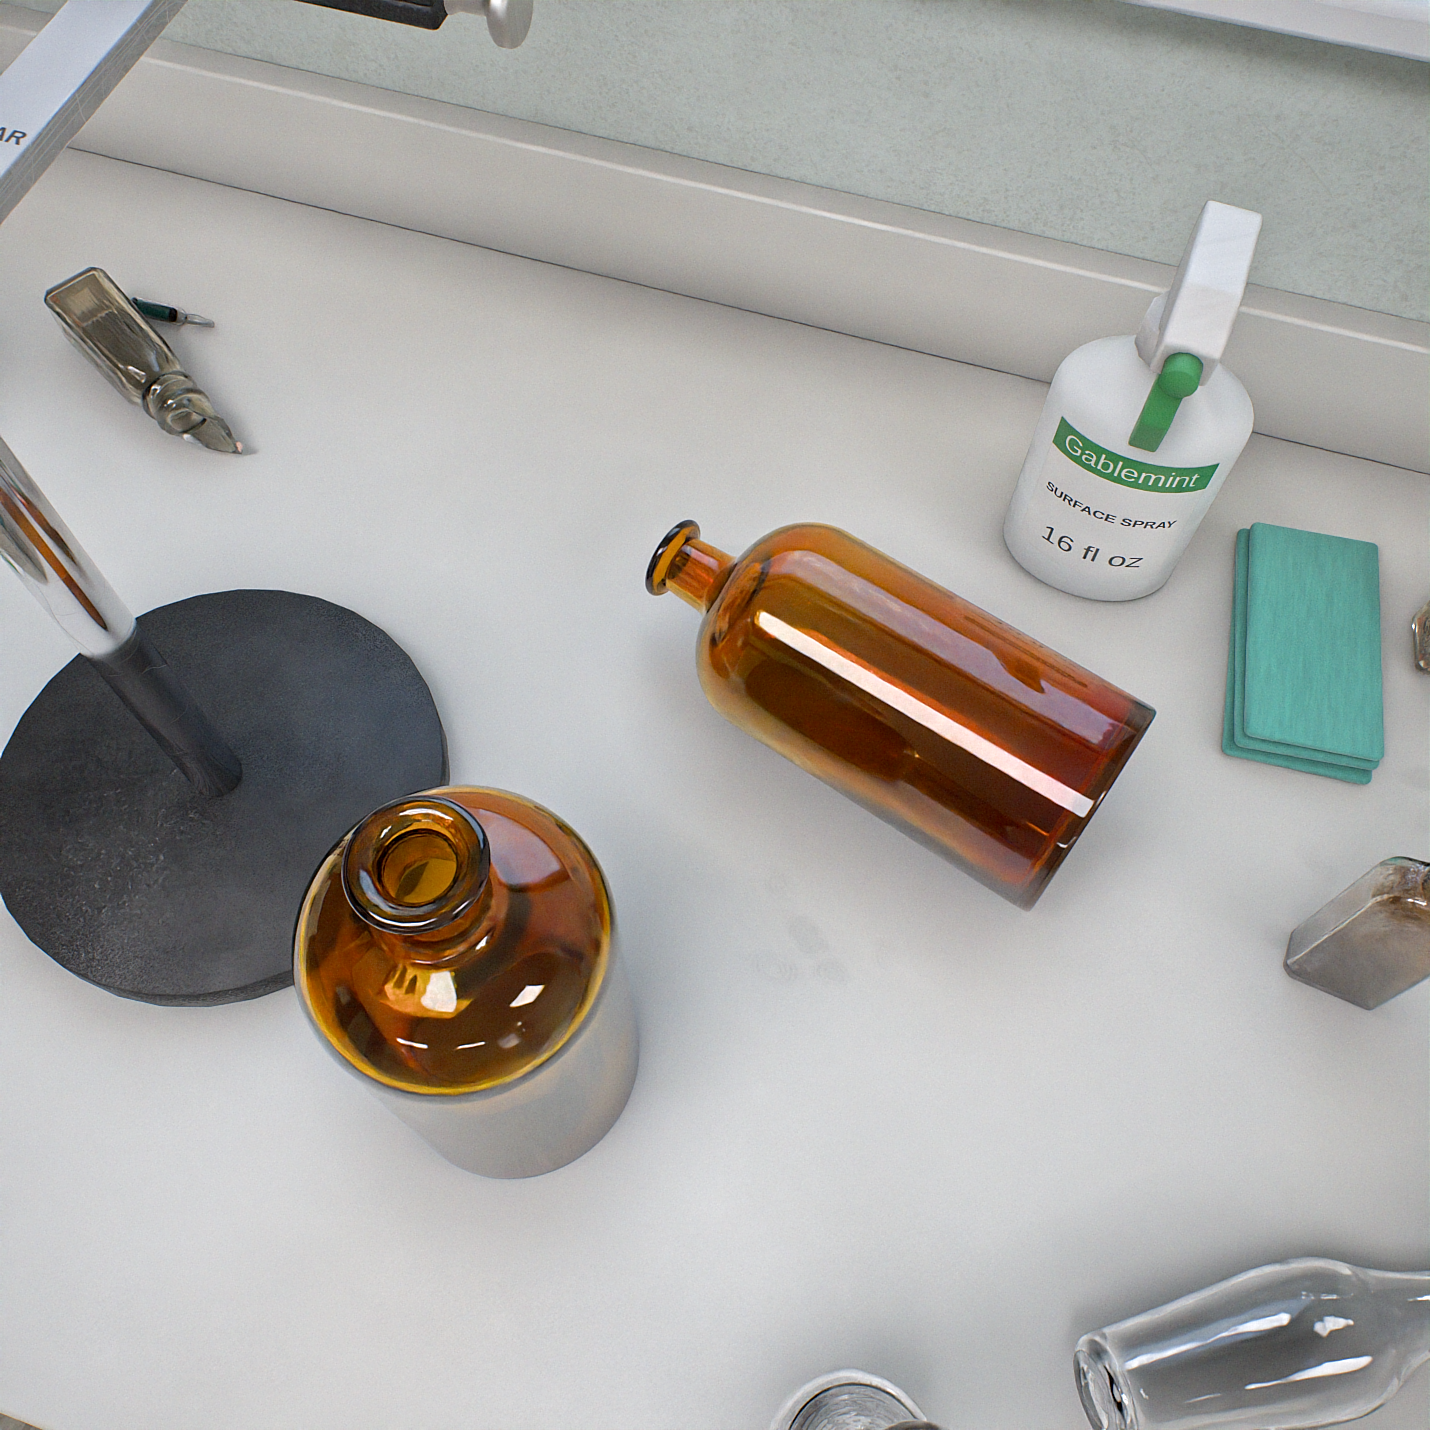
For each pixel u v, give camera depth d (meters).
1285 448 0.686
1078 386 0.545
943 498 0.669
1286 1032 0.538
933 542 0.655
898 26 0.578
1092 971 0.550
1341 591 0.616
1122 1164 0.512
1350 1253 0.497
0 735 0.599
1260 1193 0.508
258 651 0.600
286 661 0.598
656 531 0.657
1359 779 0.588
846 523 0.661
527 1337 0.481
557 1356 0.478
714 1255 0.495
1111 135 0.591
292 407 0.694
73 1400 0.470
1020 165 0.619
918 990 0.545
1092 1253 0.497
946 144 0.622
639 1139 0.515
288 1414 0.468
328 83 0.699
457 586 0.640
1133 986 0.547
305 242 0.754
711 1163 0.511
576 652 0.623
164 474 0.672
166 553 0.648
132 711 0.496
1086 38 0.556
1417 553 0.655
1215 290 0.460
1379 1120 0.521
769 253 0.688
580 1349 0.479
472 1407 0.470
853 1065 0.530
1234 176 0.590
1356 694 0.590
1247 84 0.552
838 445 0.685
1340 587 0.617
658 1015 0.539
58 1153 0.511
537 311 0.729
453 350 0.714
